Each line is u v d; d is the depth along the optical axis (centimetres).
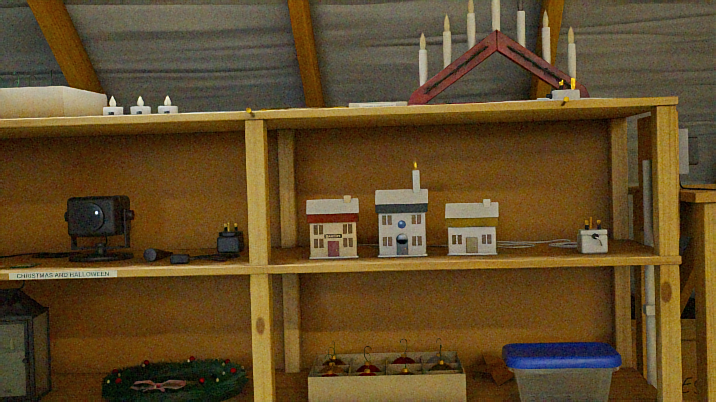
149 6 235.8
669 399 169.9
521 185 214.3
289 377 209.5
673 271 169.1
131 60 252.7
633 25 239.6
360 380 178.2
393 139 215.8
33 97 184.1
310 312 218.2
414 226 182.4
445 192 215.4
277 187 217.8
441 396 177.9
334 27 241.7
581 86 193.8
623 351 209.7
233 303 219.3
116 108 180.3
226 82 259.5
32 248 221.8
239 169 218.2
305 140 217.0
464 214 183.2
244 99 265.5
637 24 239.3
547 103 169.2
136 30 243.1
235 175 218.3
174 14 238.0
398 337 217.1
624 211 208.7
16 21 241.2
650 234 192.0
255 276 173.8
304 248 210.1
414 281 216.5
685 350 274.6
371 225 216.7
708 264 171.3
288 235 213.5
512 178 214.4
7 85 261.9
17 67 255.7
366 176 216.4
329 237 183.4
